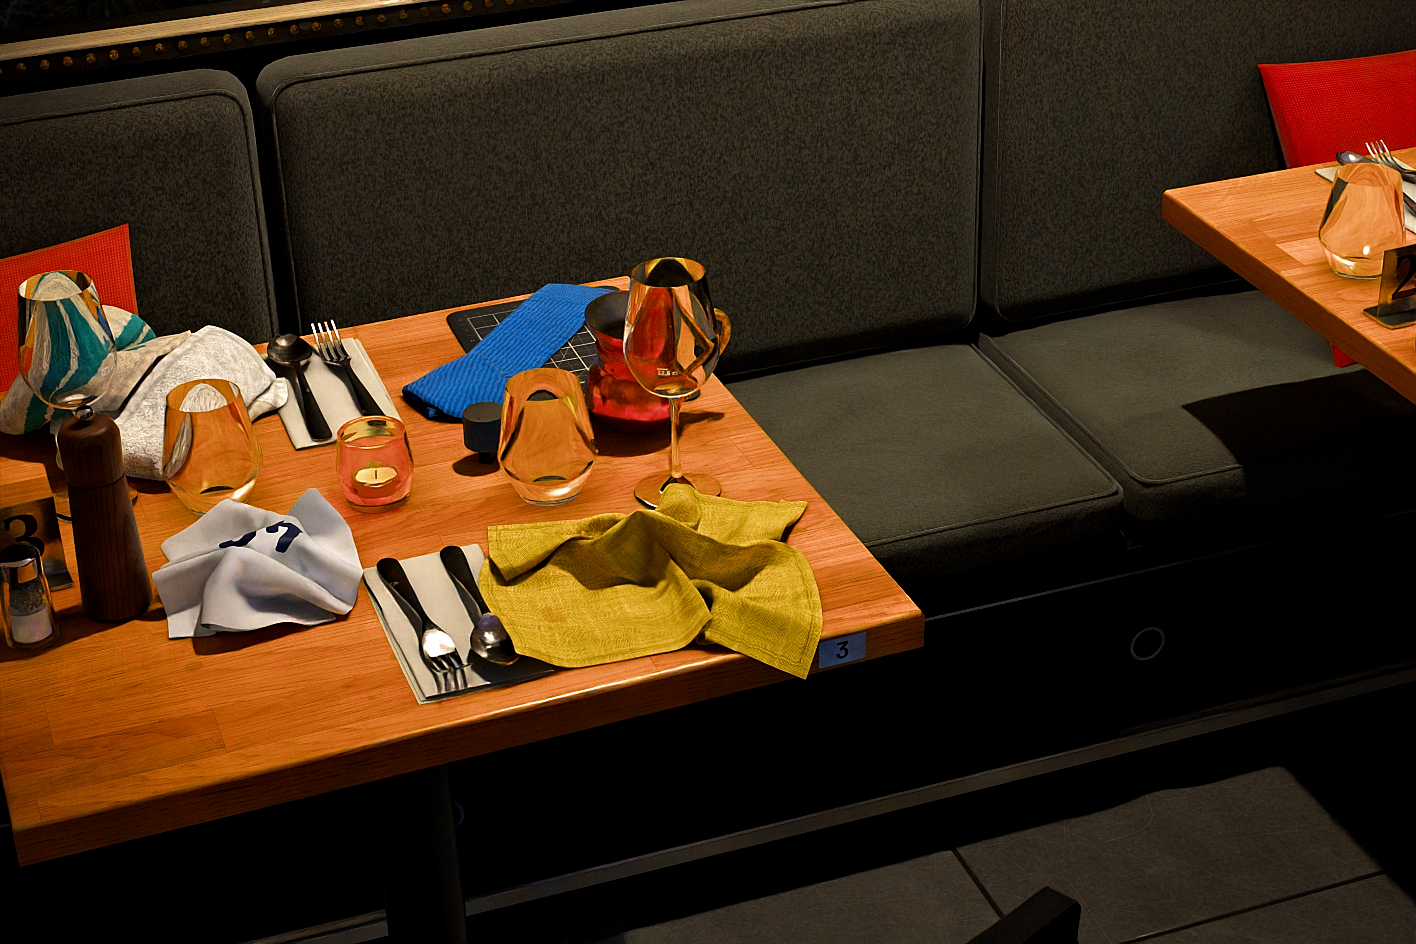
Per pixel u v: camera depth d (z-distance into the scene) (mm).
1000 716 2737
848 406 2786
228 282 2564
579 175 2647
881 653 1859
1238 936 2638
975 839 2804
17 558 1814
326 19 2553
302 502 1977
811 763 2673
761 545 1903
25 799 1675
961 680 2692
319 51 2579
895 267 2843
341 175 2552
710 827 2665
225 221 2531
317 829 2504
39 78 2489
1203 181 2938
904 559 2553
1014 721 2748
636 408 2093
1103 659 2751
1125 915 2675
